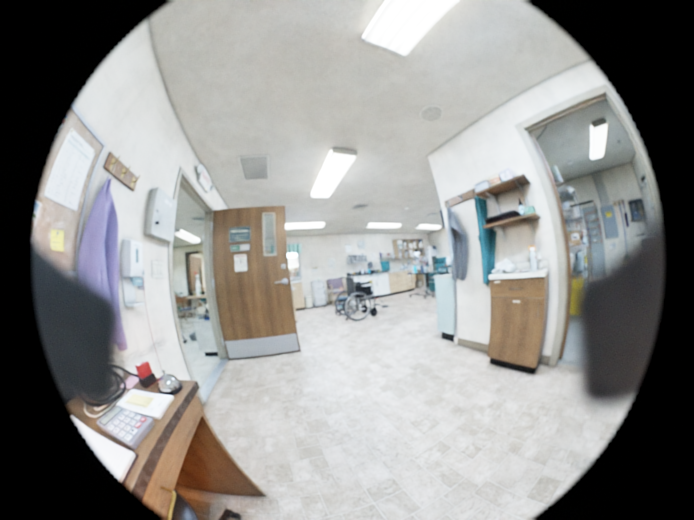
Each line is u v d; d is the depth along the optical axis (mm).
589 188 1132
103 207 225
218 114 877
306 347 2382
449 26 278
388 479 408
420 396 1067
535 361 723
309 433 799
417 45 506
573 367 468
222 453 277
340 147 1734
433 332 2322
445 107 1076
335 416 977
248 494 233
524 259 1051
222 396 1071
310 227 4735
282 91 875
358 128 1443
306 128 1359
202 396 979
